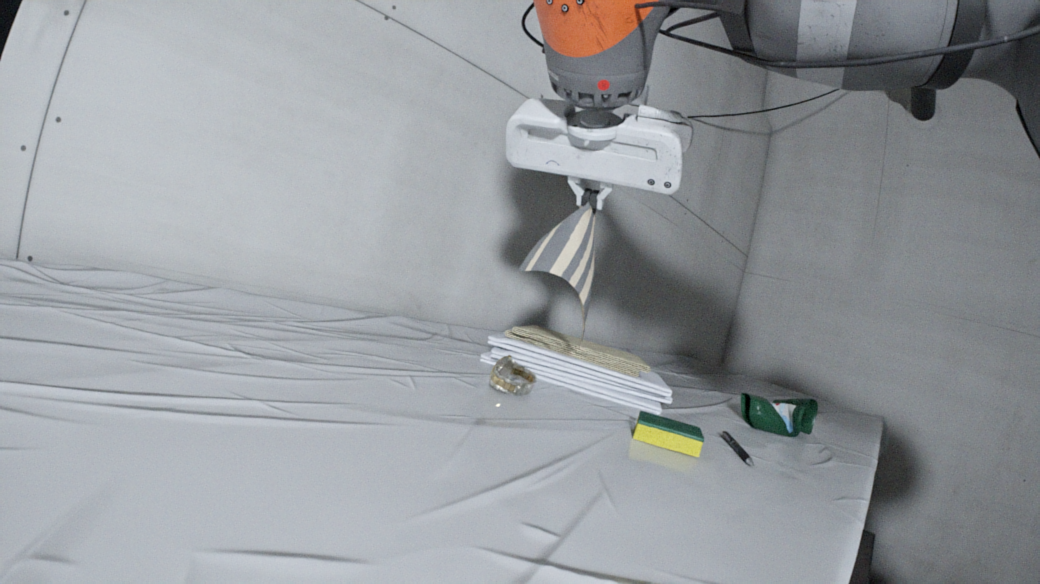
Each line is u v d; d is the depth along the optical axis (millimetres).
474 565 202
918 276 1537
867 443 717
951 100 1444
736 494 376
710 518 314
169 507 162
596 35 330
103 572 111
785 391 1469
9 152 371
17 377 192
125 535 133
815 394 1802
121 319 368
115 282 474
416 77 783
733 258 1992
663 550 254
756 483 417
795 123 2004
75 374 231
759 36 252
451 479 290
